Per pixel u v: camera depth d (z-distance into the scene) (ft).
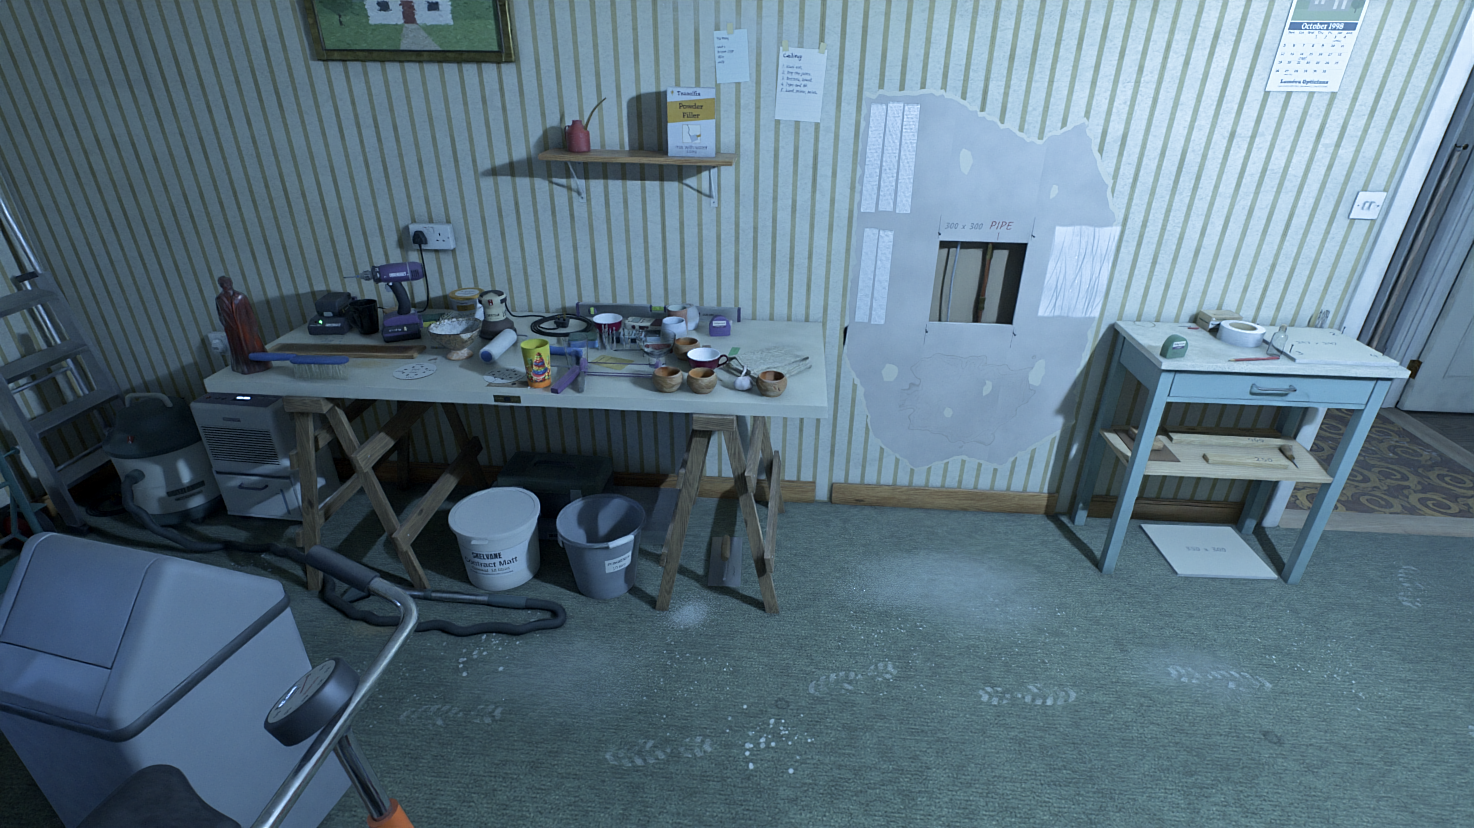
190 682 4.391
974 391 8.894
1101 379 8.695
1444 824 5.768
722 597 8.074
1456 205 11.113
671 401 6.621
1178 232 7.858
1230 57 7.076
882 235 8.117
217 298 6.739
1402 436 11.624
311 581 8.053
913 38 7.214
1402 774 6.165
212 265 8.920
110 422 10.110
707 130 7.388
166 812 3.257
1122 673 7.139
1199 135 7.410
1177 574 8.470
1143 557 8.781
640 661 7.222
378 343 7.791
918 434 9.224
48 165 8.503
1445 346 11.859
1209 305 8.191
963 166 7.722
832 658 7.281
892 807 5.855
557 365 7.048
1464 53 6.865
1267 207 7.673
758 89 7.536
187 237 8.778
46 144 8.391
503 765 6.165
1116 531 8.213
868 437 9.298
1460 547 9.016
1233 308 8.186
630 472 9.818
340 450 10.037
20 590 4.328
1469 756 6.329
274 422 8.431
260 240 8.723
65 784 4.523
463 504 8.225
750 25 7.274
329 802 5.712
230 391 6.943
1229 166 7.521
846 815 5.790
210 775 4.629
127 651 4.090
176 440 8.676
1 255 8.629
